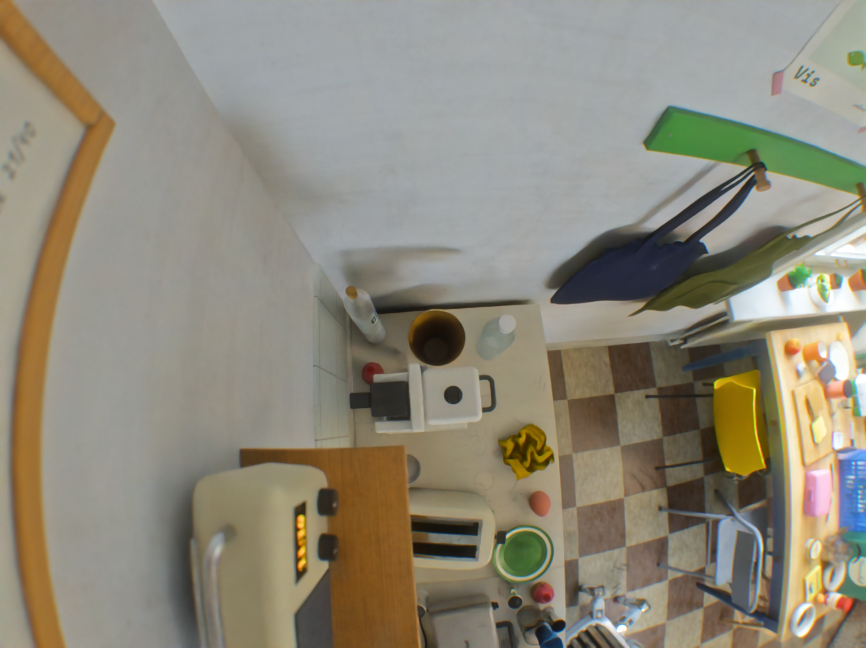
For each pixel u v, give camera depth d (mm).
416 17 272
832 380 1148
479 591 879
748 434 1112
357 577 351
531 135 442
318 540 306
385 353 1057
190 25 234
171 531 240
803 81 265
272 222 536
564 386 1921
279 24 259
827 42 199
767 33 225
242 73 305
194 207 320
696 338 1692
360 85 350
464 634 752
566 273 933
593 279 831
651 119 395
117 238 213
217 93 322
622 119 401
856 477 921
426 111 397
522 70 338
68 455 155
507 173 524
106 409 195
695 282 894
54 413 149
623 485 1773
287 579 227
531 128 429
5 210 109
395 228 668
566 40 294
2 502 96
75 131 150
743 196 467
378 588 348
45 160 131
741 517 1285
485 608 776
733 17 222
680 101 355
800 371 1136
